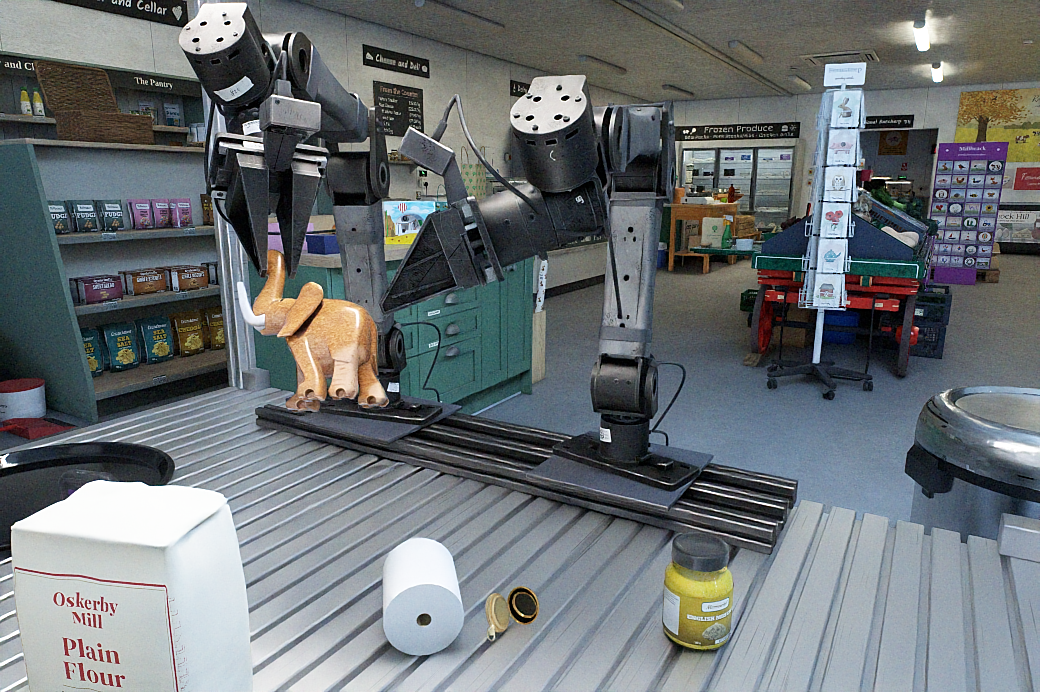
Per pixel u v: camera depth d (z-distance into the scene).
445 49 9.254
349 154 0.977
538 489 0.920
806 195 14.485
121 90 5.736
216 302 4.500
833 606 0.706
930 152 17.127
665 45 9.324
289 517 0.864
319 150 0.671
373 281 1.037
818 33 8.549
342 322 0.607
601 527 0.849
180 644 0.423
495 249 0.591
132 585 0.417
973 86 12.727
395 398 1.124
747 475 0.919
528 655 0.631
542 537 0.817
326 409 1.137
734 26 8.190
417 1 6.984
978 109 12.743
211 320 4.341
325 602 0.689
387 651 0.617
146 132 3.874
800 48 9.490
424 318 3.057
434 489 0.945
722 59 10.116
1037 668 0.599
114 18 5.639
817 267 3.946
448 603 0.606
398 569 0.630
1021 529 0.768
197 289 4.030
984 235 8.372
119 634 0.422
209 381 4.079
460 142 9.770
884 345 5.228
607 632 0.645
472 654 0.617
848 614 0.673
